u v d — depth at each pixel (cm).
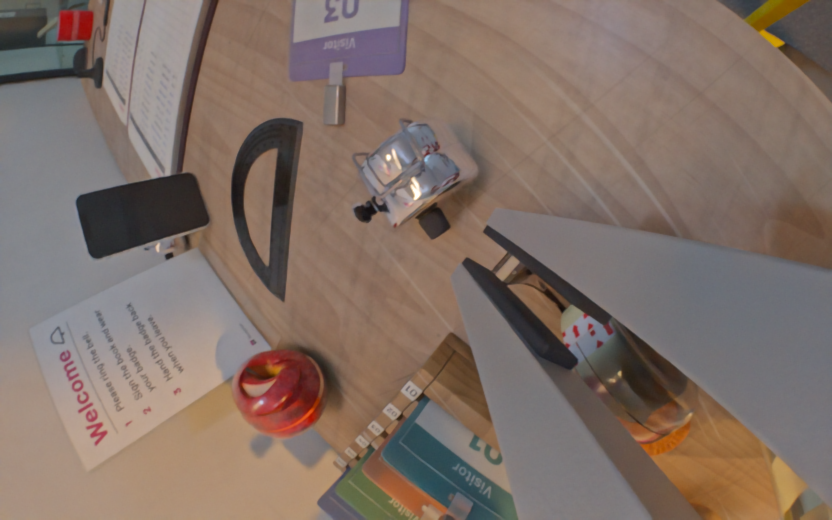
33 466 14.6
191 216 29.5
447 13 14.2
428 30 15.0
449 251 17.9
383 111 17.7
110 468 19.5
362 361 24.2
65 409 16.9
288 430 22.1
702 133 9.8
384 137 18.1
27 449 15.2
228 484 24.6
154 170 35.4
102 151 52.7
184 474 23.2
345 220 21.3
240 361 28.0
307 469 29.4
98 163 49.6
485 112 14.8
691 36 8.8
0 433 14.1
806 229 7.5
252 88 23.0
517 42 13.0
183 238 34.9
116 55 39.2
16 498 11.3
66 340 20.4
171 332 26.6
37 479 14.0
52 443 17.4
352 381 25.6
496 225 6.2
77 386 18.7
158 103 31.0
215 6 23.2
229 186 27.8
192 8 23.6
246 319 31.2
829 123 5.8
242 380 22.8
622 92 11.3
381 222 19.8
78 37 50.8
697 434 11.9
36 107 51.3
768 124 7.8
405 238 19.2
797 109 6.7
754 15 36.8
